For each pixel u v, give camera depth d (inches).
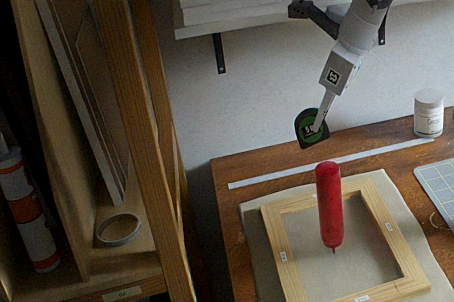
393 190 58.19
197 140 62.04
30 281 38.31
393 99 70.34
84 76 42.29
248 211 54.87
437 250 51.09
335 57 42.39
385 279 47.99
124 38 32.18
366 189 57.00
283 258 48.74
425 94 65.81
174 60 57.11
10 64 41.12
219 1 48.20
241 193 57.38
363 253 50.53
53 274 38.94
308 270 48.70
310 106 66.04
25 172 36.07
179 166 59.49
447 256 50.47
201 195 65.22
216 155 63.80
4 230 37.87
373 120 70.50
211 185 65.20
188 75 58.42
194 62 58.08
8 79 39.88
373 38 43.53
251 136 64.59
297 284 46.31
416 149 64.54
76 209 38.77
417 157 63.23
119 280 39.02
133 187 47.56
